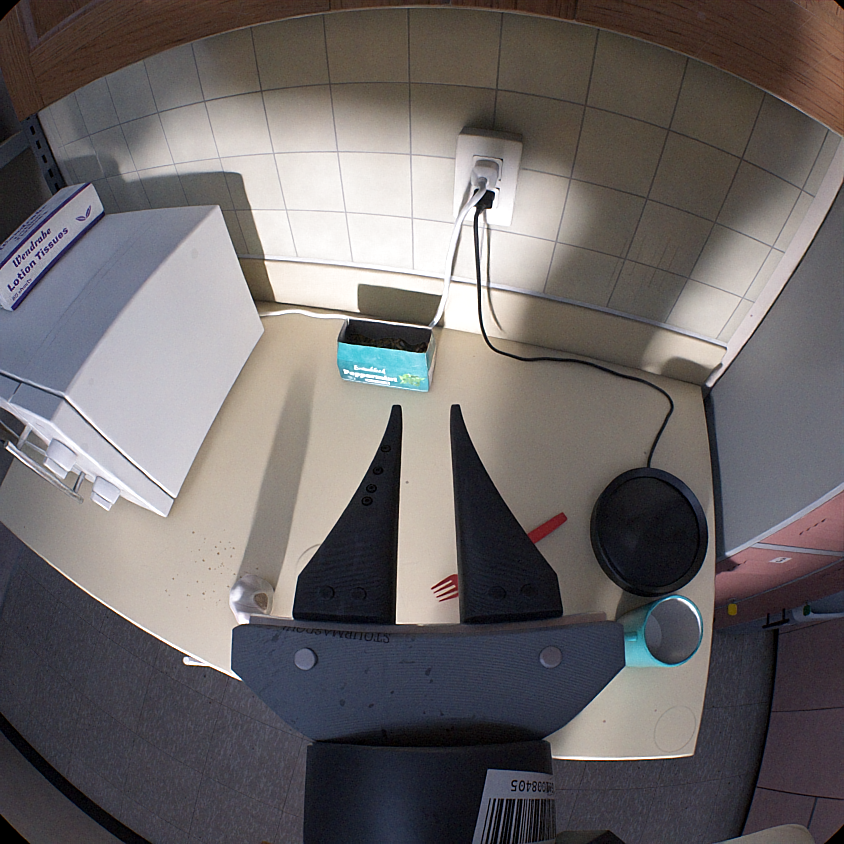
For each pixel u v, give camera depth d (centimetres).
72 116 41.4
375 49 34.7
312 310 73.3
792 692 83.5
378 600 10.8
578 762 98.6
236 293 57.8
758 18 7.7
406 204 53.2
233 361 61.5
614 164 40.5
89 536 49.5
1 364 33.6
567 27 28.2
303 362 66.8
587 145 39.6
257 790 91.8
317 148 47.6
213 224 47.6
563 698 8.2
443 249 58.4
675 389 64.4
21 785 52.0
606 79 32.0
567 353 68.0
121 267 41.2
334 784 6.2
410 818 5.3
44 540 48.2
